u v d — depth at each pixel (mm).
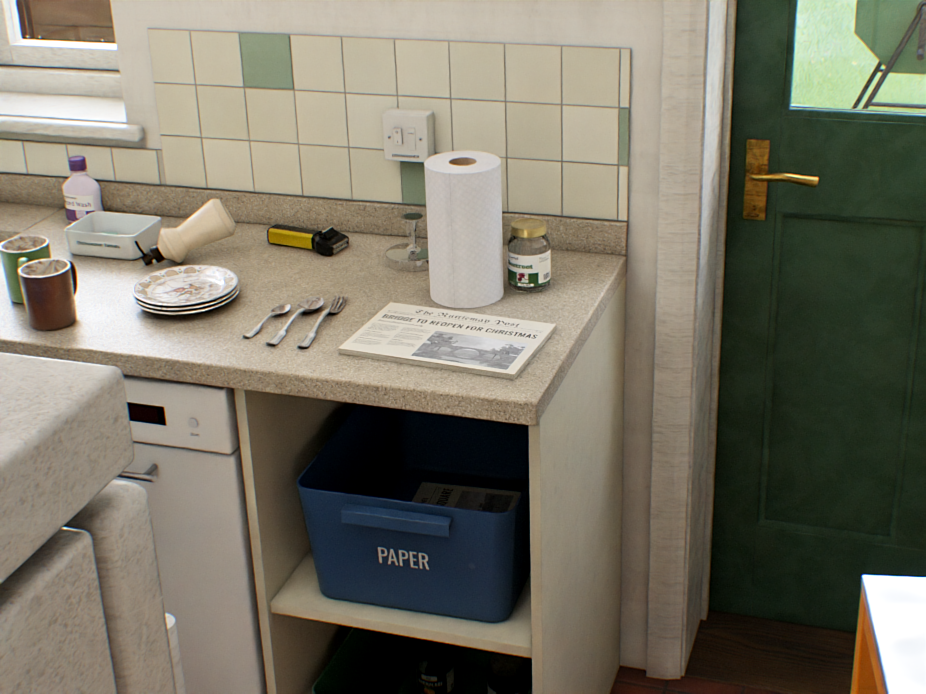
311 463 2336
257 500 2273
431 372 2104
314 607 2342
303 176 2665
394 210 2623
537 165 2506
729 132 2598
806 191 2616
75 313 2315
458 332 2212
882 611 1664
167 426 2241
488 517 2180
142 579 835
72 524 802
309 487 2329
